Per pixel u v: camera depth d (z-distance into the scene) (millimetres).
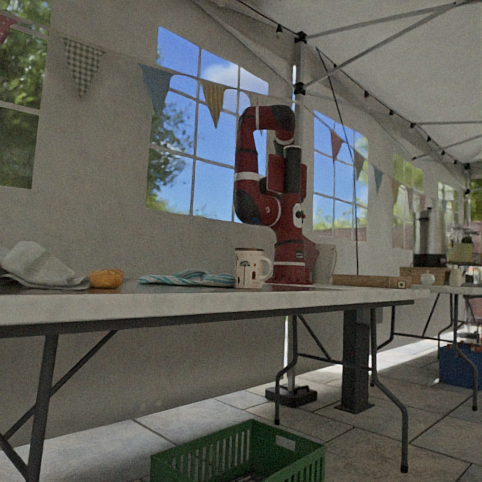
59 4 1557
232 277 1203
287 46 2636
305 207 2728
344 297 1200
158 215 1898
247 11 2276
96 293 663
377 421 2148
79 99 1606
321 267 1916
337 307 1278
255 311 999
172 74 1863
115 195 1707
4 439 846
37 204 1476
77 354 1574
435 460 1691
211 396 2073
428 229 2699
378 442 1872
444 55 3098
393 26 2702
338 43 2816
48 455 1593
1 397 1372
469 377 2831
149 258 1845
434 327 4480
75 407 1560
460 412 2319
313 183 2812
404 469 1572
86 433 1832
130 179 1768
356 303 1257
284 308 997
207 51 2142
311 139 2817
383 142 3690
